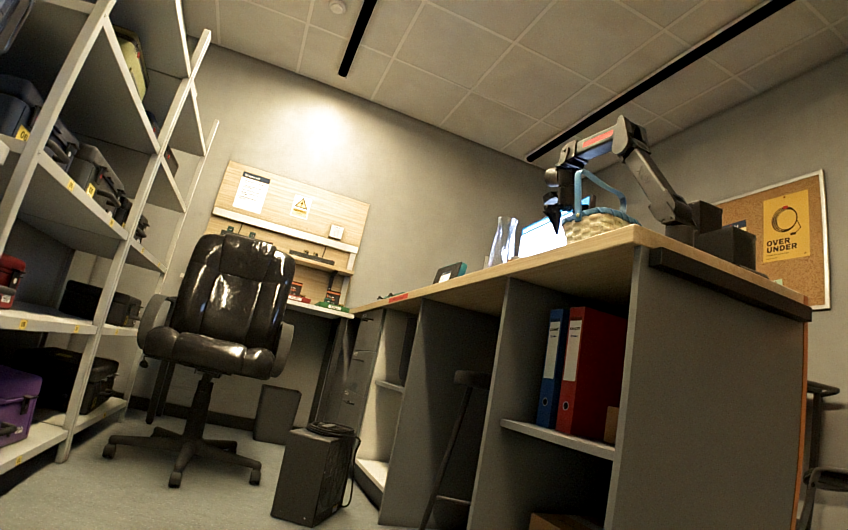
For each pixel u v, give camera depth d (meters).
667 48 2.499
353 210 3.435
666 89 2.832
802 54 2.261
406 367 2.064
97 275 2.735
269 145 3.291
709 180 2.878
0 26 0.735
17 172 0.829
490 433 1.159
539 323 1.269
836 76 2.183
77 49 0.907
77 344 2.627
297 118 3.403
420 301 1.991
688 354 0.839
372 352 2.390
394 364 2.377
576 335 1.133
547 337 1.241
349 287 3.337
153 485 1.500
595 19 2.422
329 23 2.858
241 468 2.007
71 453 1.562
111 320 1.982
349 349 3.229
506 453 1.166
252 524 1.392
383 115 3.676
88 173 1.264
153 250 2.889
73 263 2.408
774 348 0.948
